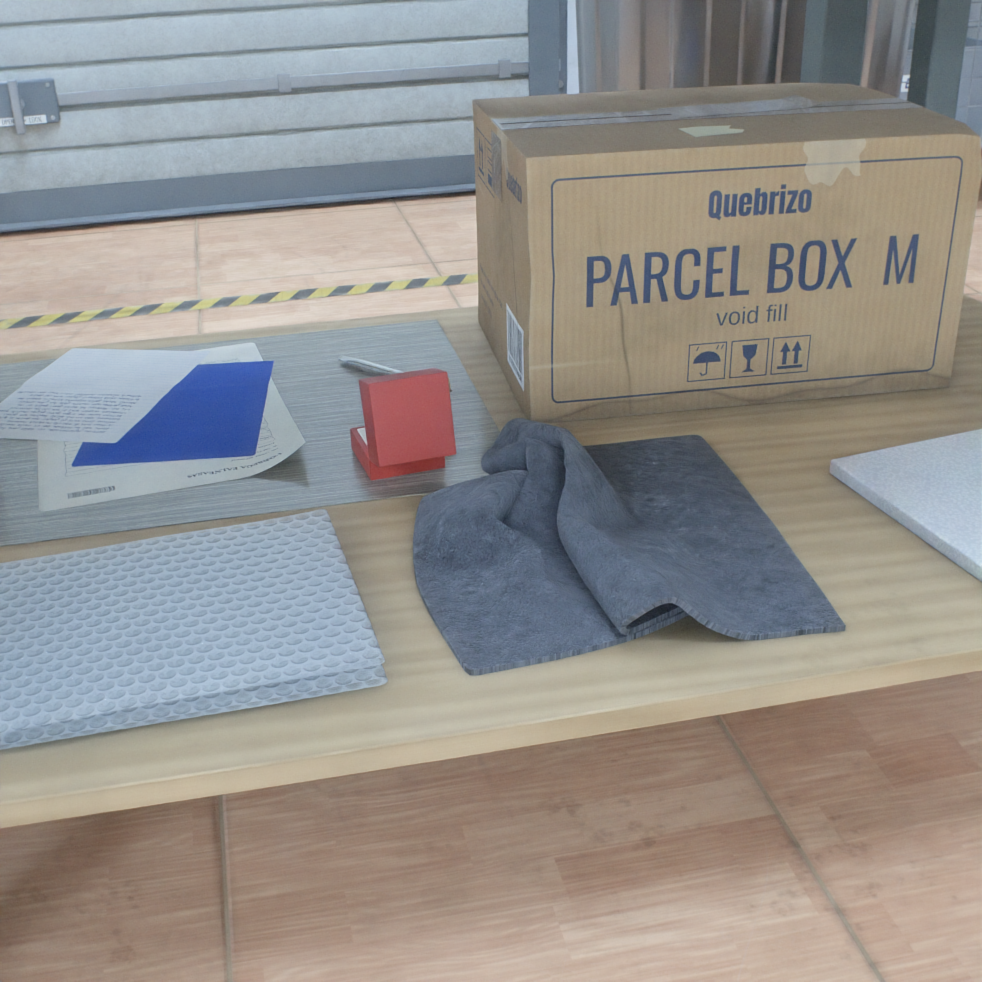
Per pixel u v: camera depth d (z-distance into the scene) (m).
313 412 1.057
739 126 1.003
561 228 0.950
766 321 1.014
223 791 0.654
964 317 1.226
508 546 0.807
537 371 1.001
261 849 0.875
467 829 0.888
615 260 0.968
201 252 2.215
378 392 0.888
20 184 2.347
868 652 0.724
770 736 0.970
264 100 2.374
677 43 1.452
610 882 0.838
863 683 0.716
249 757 0.656
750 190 0.960
